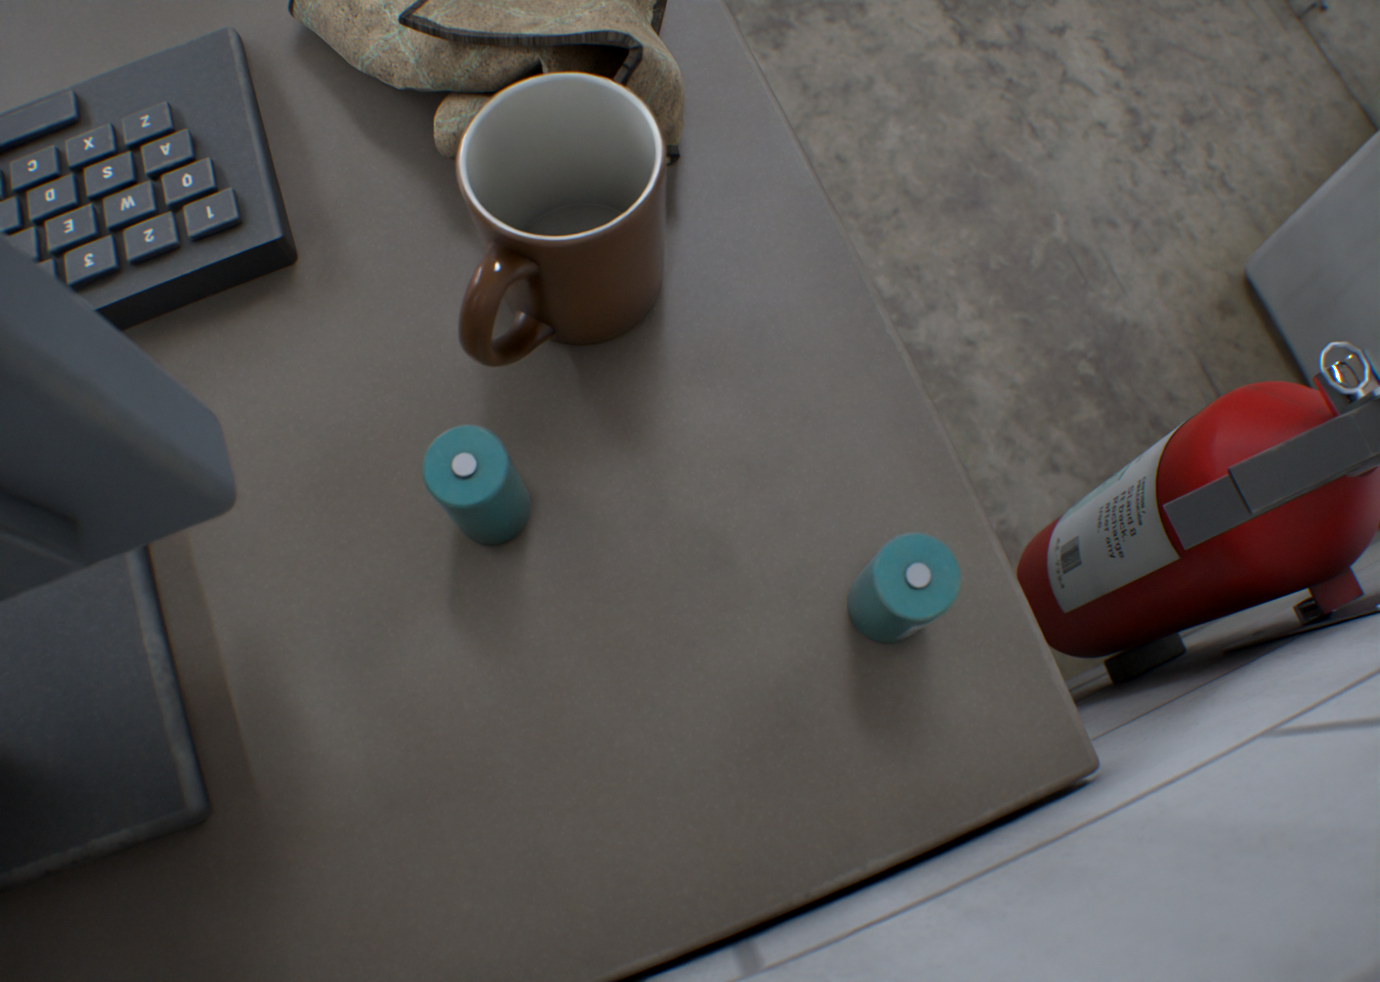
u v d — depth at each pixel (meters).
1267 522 0.520
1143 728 0.489
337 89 0.491
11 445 0.228
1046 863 0.299
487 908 0.381
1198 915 0.191
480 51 0.420
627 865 0.386
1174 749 0.391
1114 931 0.206
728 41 0.499
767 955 0.337
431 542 0.423
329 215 0.469
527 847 0.388
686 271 0.460
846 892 0.399
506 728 0.401
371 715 0.402
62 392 0.221
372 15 0.455
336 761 0.396
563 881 0.384
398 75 0.449
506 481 0.371
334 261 0.462
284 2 0.509
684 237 0.465
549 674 0.407
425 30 0.419
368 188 0.473
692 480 0.431
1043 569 0.801
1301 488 0.421
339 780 0.394
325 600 0.415
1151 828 0.281
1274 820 0.230
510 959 0.375
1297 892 0.177
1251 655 0.572
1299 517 0.510
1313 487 0.471
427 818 0.390
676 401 0.442
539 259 0.369
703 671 0.408
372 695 0.404
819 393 0.443
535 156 0.420
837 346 0.450
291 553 0.421
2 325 0.197
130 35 0.504
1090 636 0.776
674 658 0.410
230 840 0.386
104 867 0.382
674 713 0.403
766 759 0.398
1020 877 0.296
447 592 0.417
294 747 0.398
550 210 0.461
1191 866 0.226
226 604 0.415
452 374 0.445
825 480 0.432
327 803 0.391
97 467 0.255
